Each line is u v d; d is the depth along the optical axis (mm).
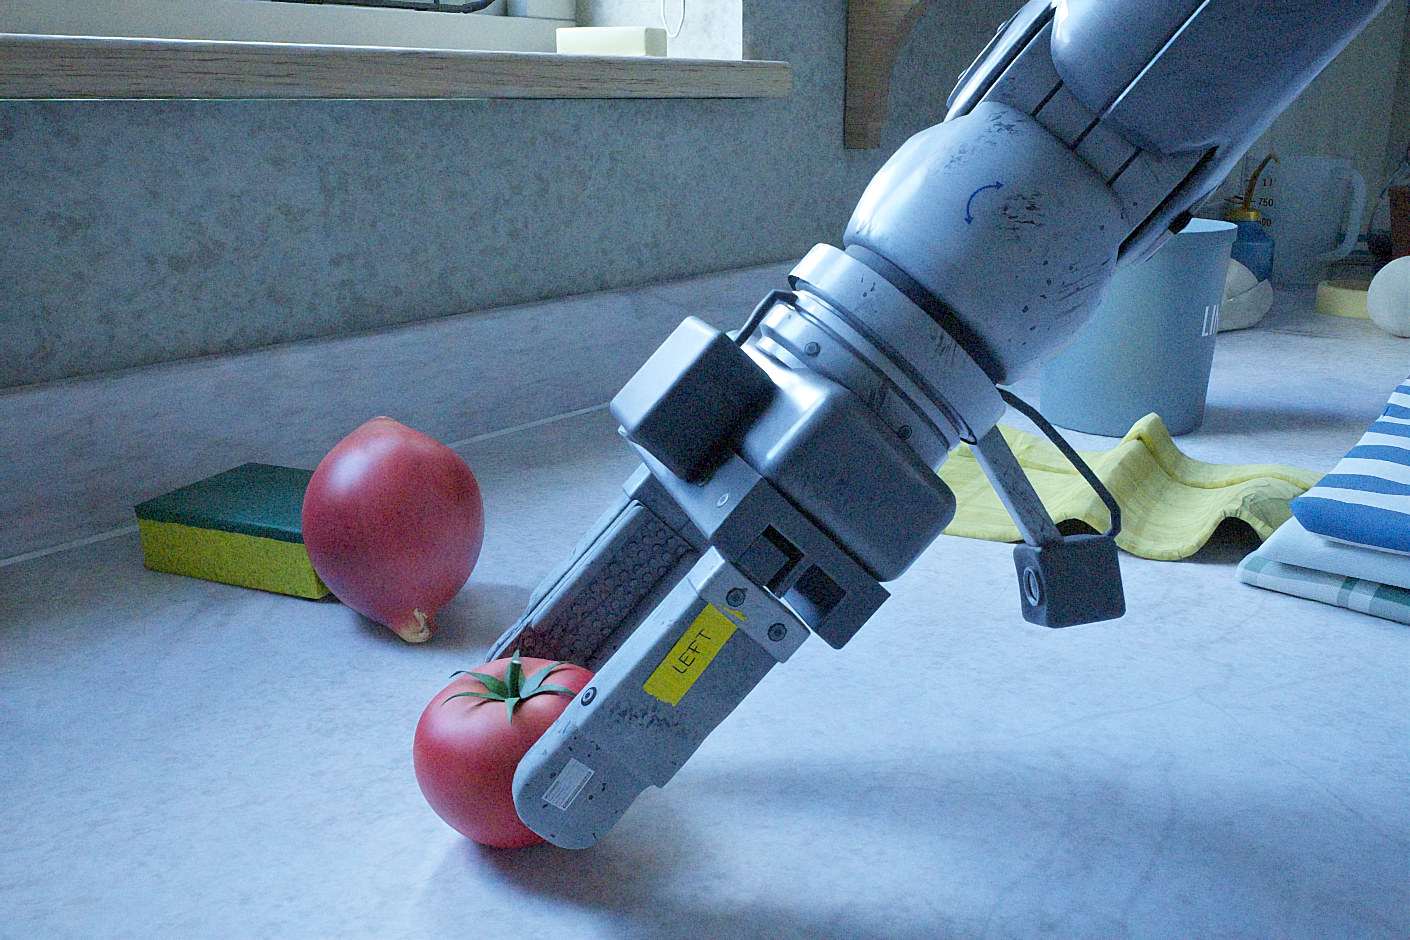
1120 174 319
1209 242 737
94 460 593
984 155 318
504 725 331
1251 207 1285
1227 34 288
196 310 645
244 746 408
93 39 558
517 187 796
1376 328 1141
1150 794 378
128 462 606
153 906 327
